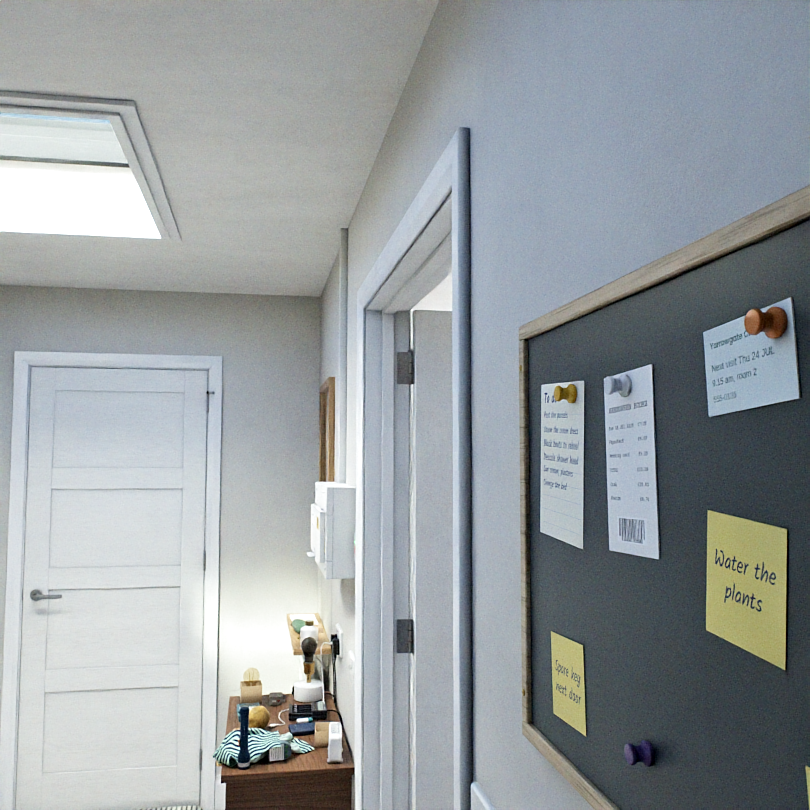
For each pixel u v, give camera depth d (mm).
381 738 2102
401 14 1385
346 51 1512
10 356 3581
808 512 410
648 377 577
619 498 620
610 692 633
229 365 3743
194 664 3623
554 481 757
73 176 2713
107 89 1671
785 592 425
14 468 3532
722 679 482
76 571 3566
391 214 1796
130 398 3667
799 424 417
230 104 1741
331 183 2244
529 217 877
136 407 3668
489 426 1016
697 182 541
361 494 2159
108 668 3560
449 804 2083
